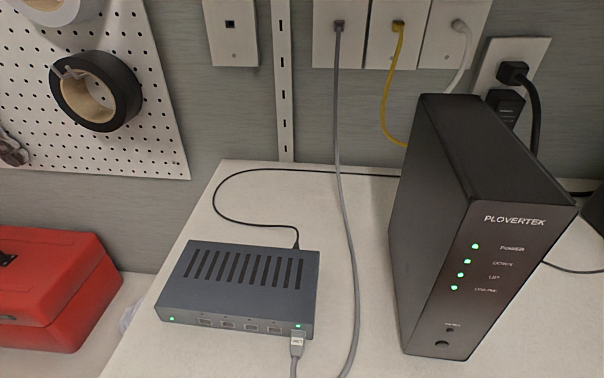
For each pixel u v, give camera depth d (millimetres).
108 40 468
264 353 307
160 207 713
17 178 715
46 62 504
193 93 527
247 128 556
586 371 291
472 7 394
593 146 495
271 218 457
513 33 414
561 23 402
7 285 622
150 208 720
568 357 300
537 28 408
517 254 199
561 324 325
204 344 315
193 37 470
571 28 404
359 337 317
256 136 564
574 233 423
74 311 682
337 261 394
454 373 289
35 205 767
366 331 322
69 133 587
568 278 368
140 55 476
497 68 422
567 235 420
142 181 670
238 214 465
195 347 312
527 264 203
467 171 198
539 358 299
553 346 308
